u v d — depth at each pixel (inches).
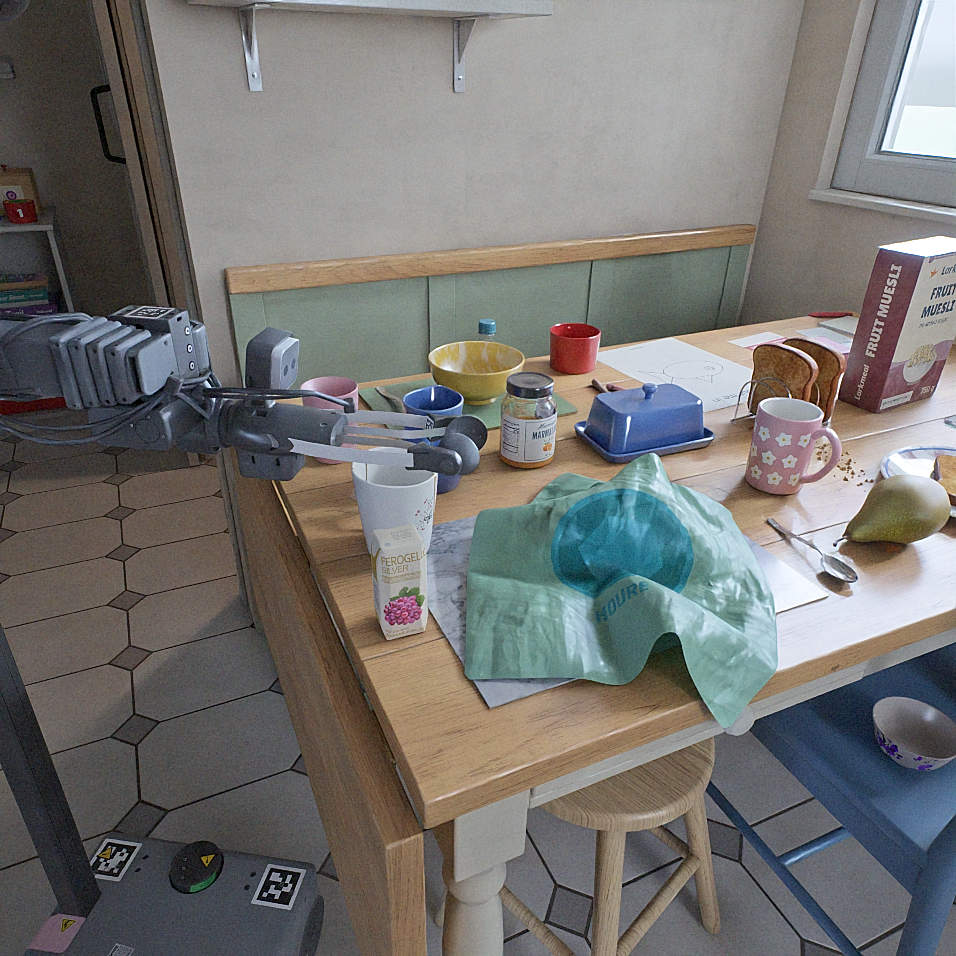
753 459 36.65
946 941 47.51
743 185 71.05
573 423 43.62
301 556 33.57
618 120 62.79
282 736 60.44
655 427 39.46
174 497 93.07
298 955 42.83
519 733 23.31
